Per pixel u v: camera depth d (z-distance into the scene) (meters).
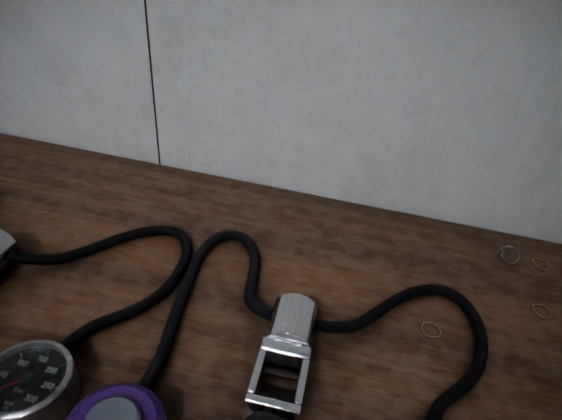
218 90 0.529
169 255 0.468
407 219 0.564
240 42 0.489
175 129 0.575
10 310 0.392
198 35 0.494
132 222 0.505
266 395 0.352
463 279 0.484
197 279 0.445
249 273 0.445
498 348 0.413
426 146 0.518
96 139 0.611
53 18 0.516
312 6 0.451
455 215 0.567
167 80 0.535
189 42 0.501
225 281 0.446
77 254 0.441
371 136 0.525
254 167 0.586
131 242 0.478
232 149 0.575
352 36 0.461
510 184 0.526
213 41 0.494
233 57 0.501
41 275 0.428
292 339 0.354
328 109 0.515
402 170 0.544
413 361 0.392
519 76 0.452
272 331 0.358
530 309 0.458
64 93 0.576
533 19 0.419
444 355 0.401
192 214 0.528
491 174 0.523
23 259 0.416
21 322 0.384
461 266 0.501
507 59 0.444
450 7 0.427
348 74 0.486
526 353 0.412
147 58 0.523
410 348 0.403
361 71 0.481
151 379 0.336
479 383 0.381
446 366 0.391
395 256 0.504
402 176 0.549
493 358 0.403
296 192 0.588
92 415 0.285
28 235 0.471
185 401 0.342
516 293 0.475
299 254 0.490
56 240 0.469
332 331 0.388
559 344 0.424
